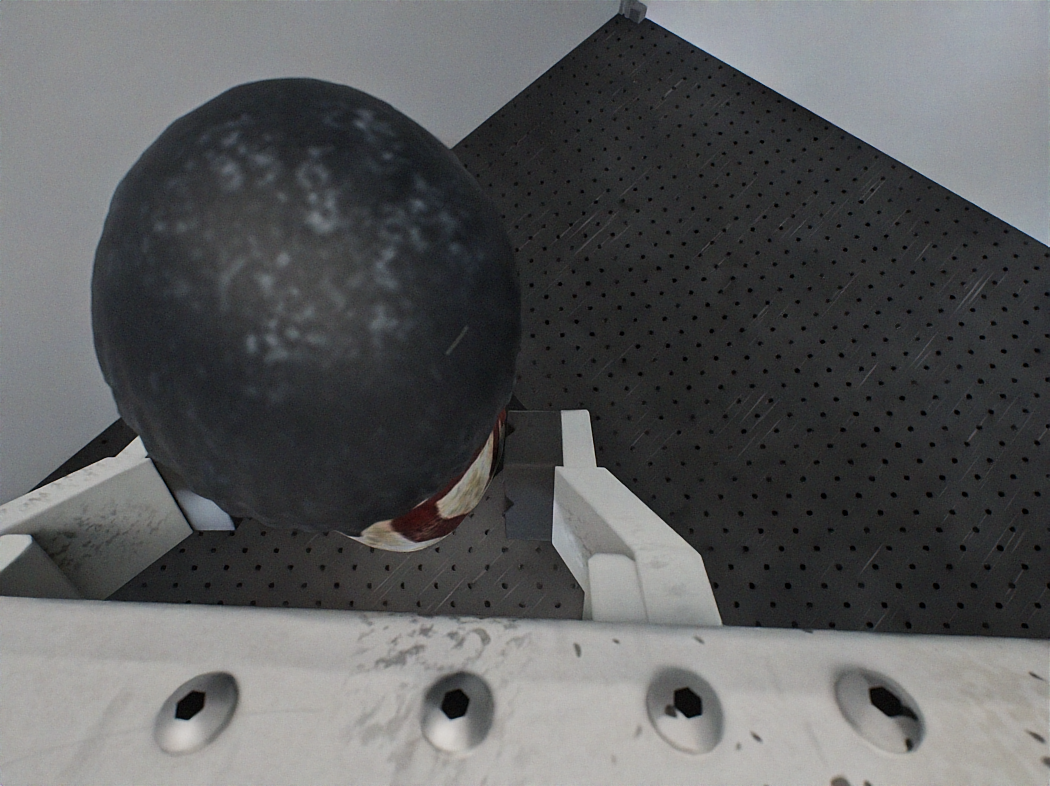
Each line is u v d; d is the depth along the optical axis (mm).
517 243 648
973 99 555
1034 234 602
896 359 566
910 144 630
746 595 496
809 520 515
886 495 519
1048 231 590
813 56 640
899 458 530
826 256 615
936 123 595
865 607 486
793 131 680
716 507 525
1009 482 516
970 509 509
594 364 586
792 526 514
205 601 525
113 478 76
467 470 70
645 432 564
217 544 544
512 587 511
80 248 443
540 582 511
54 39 343
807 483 527
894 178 646
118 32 364
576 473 74
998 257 600
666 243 634
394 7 505
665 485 536
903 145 637
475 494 81
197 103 433
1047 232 592
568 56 752
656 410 563
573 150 693
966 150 593
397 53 543
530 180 680
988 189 604
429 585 517
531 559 519
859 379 561
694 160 675
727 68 725
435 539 80
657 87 721
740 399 562
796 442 542
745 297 603
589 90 727
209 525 90
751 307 598
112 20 357
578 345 595
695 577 58
